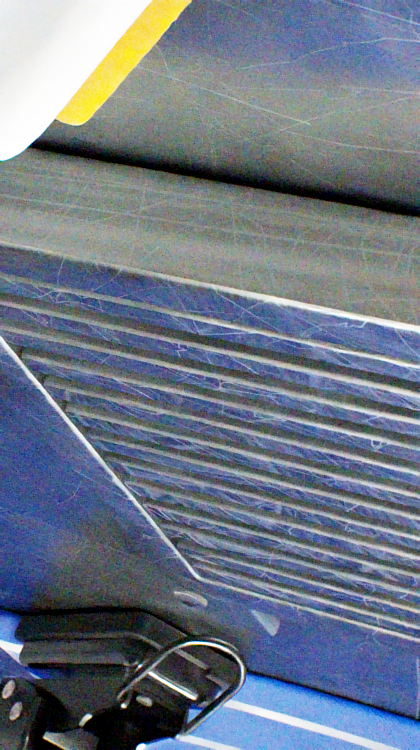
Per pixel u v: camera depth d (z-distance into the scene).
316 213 0.350
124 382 0.411
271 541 0.466
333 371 0.367
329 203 0.351
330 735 0.710
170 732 0.671
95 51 0.230
